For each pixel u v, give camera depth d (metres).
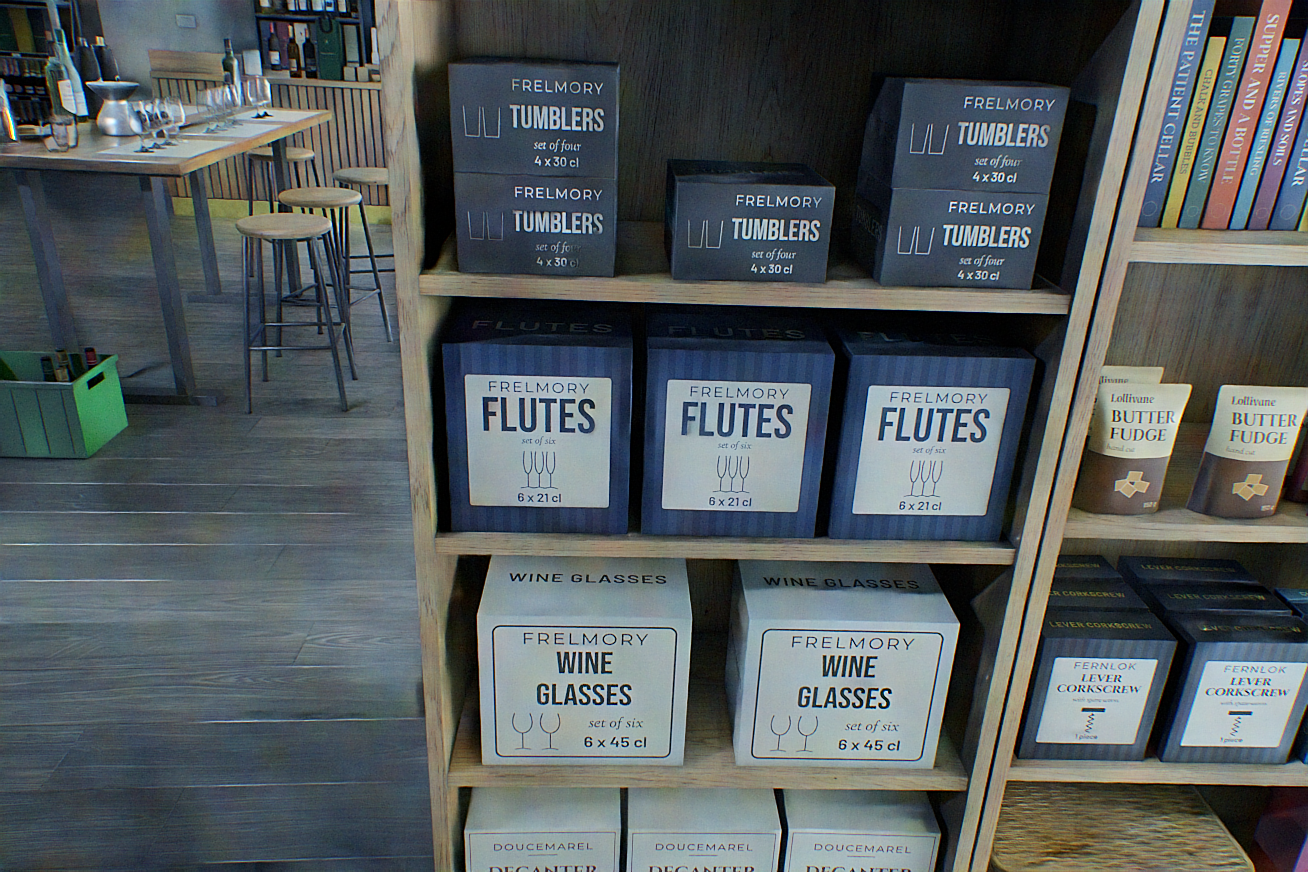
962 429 1.165
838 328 1.213
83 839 1.842
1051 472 1.166
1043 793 1.627
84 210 6.815
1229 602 1.391
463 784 1.333
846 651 1.287
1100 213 1.044
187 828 1.871
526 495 1.179
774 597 1.312
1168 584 1.428
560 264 1.068
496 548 1.188
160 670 2.295
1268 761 1.385
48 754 2.038
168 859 1.805
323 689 2.252
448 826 1.354
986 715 1.309
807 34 1.281
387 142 0.990
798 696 1.314
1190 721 1.351
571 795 1.452
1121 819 1.585
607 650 1.274
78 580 2.627
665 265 1.138
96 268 5.468
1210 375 1.494
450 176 1.240
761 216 1.054
